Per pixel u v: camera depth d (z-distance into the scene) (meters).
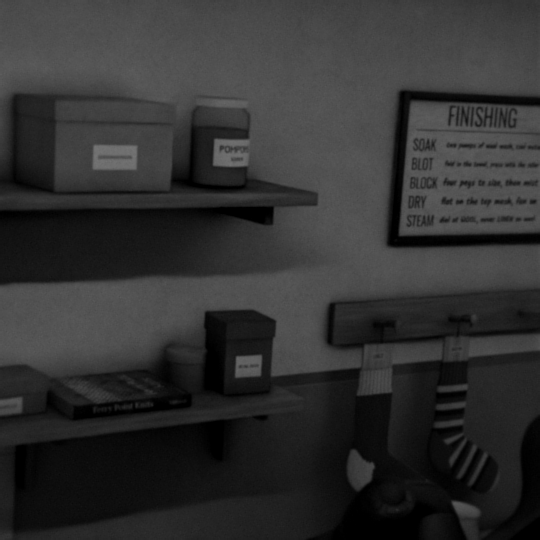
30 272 2.162
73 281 2.206
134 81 2.205
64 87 2.139
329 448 2.567
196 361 2.234
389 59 2.485
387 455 2.561
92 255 2.217
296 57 2.371
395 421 2.647
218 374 2.261
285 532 2.543
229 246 2.362
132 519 2.350
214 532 2.451
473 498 2.802
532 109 2.694
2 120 2.092
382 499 1.827
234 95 2.314
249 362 2.256
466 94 2.583
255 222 2.230
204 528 2.438
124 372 2.271
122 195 2.007
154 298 2.296
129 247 2.253
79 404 2.058
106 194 1.998
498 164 2.670
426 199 2.583
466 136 2.611
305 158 2.419
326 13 2.390
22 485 2.200
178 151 2.272
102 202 1.990
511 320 2.748
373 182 2.514
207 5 2.255
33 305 2.175
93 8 2.143
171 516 2.394
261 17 2.317
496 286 2.735
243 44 2.307
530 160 2.715
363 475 2.533
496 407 2.794
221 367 2.249
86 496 2.291
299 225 2.438
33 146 2.029
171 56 2.234
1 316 2.147
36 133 2.017
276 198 2.161
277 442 2.495
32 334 2.183
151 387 2.183
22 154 2.066
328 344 2.522
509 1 2.620
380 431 2.540
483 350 2.745
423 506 1.861
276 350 2.458
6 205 1.909
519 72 2.667
